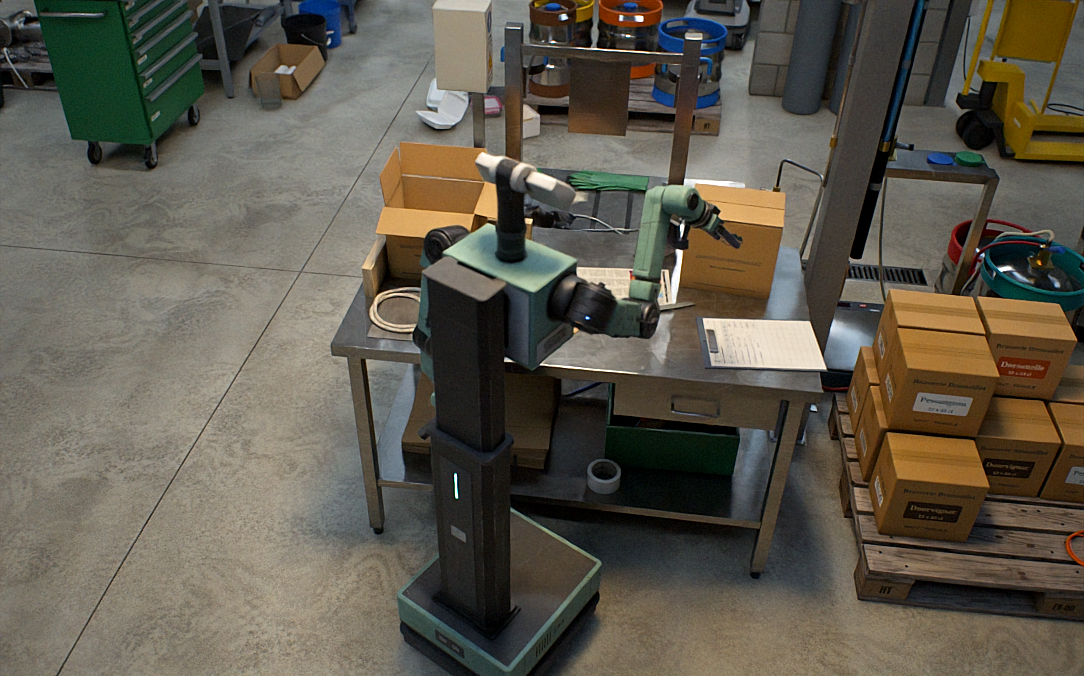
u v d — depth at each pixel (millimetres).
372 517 2958
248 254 4320
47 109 5554
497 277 1930
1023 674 2641
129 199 4705
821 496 3179
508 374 3175
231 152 5135
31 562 2895
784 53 5702
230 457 3278
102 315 3926
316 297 4057
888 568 2763
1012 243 3331
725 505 2805
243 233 4466
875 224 4633
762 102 5796
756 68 5779
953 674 2643
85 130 4831
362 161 5083
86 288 4081
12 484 3155
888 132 2674
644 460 2888
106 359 3696
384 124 5459
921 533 2841
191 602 2795
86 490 3142
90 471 3213
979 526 2919
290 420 3432
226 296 4051
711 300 2705
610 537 3018
